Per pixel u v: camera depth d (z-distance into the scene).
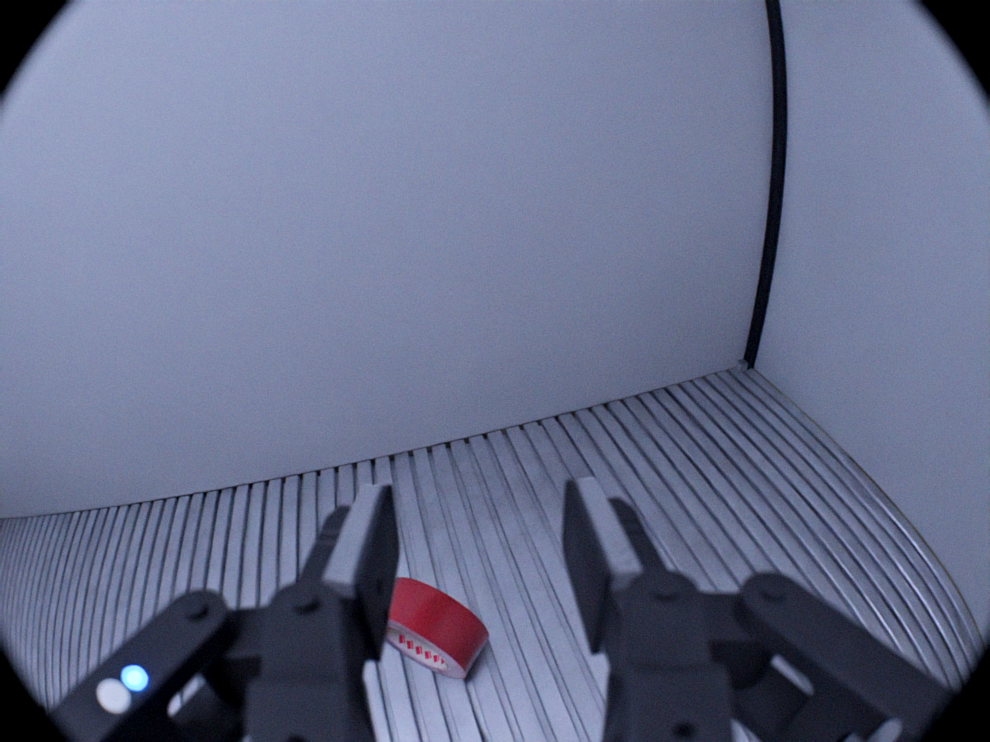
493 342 0.689
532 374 0.739
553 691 0.411
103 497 0.622
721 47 0.519
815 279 0.647
